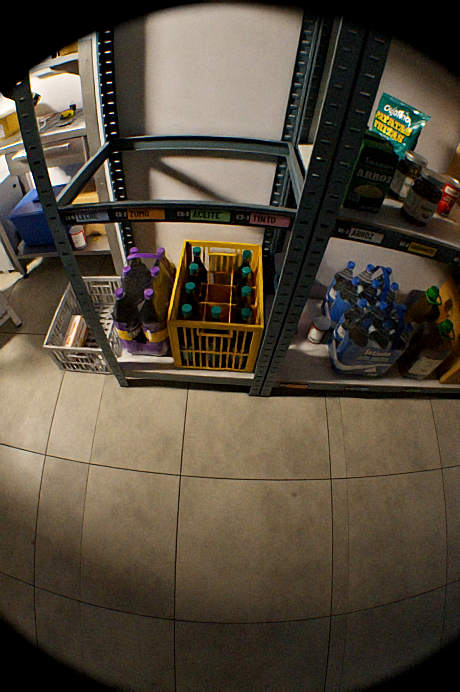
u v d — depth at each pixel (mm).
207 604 901
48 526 965
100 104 638
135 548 986
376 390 1306
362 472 1216
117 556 957
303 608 910
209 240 1207
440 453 1274
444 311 1271
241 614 888
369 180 537
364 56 285
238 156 885
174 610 874
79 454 1143
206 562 991
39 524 960
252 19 458
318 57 547
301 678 725
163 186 982
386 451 1269
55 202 537
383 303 1074
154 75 612
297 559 1019
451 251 625
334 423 1321
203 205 583
